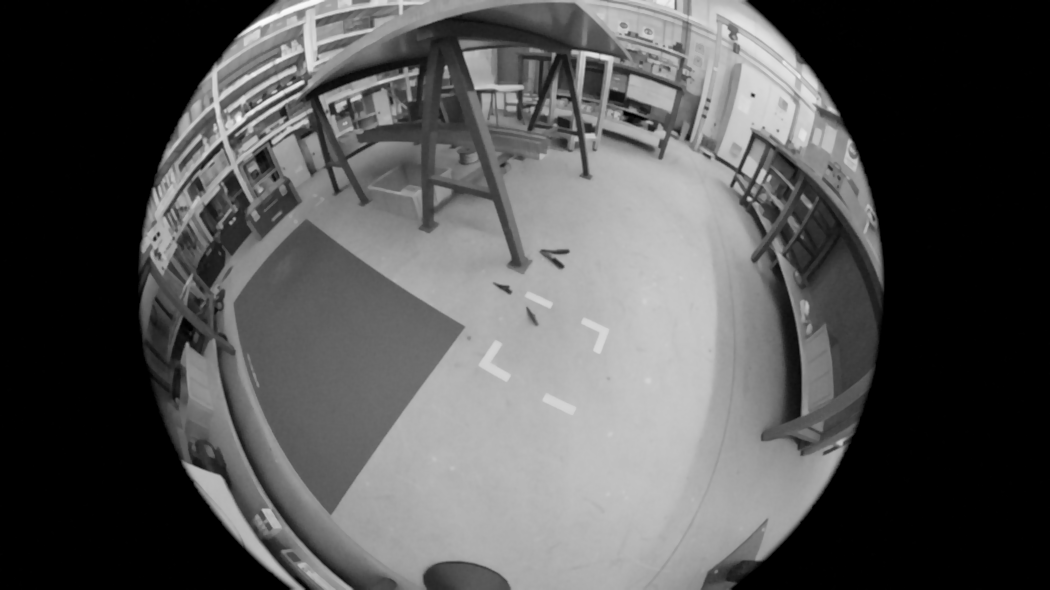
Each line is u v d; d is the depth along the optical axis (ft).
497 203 2.348
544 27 1.339
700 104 6.922
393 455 1.651
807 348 1.274
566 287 2.817
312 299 2.660
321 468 1.369
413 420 1.889
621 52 1.993
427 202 2.941
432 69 1.358
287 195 4.057
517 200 3.902
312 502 1.046
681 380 2.056
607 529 1.185
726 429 1.578
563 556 1.034
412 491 1.450
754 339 2.228
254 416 1.445
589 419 1.915
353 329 2.421
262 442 1.267
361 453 1.595
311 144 5.158
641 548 0.930
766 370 1.886
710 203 4.516
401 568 0.797
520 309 2.637
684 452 1.556
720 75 4.629
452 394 2.071
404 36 1.158
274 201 3.674
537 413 1.973
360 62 1.711
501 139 2.836
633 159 5.552
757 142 3.481
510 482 1.576
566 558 1.013
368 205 4.022
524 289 2.798
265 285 2.817
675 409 1.870
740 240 3.674
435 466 1.636
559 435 1.839
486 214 3.659
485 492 1.510
